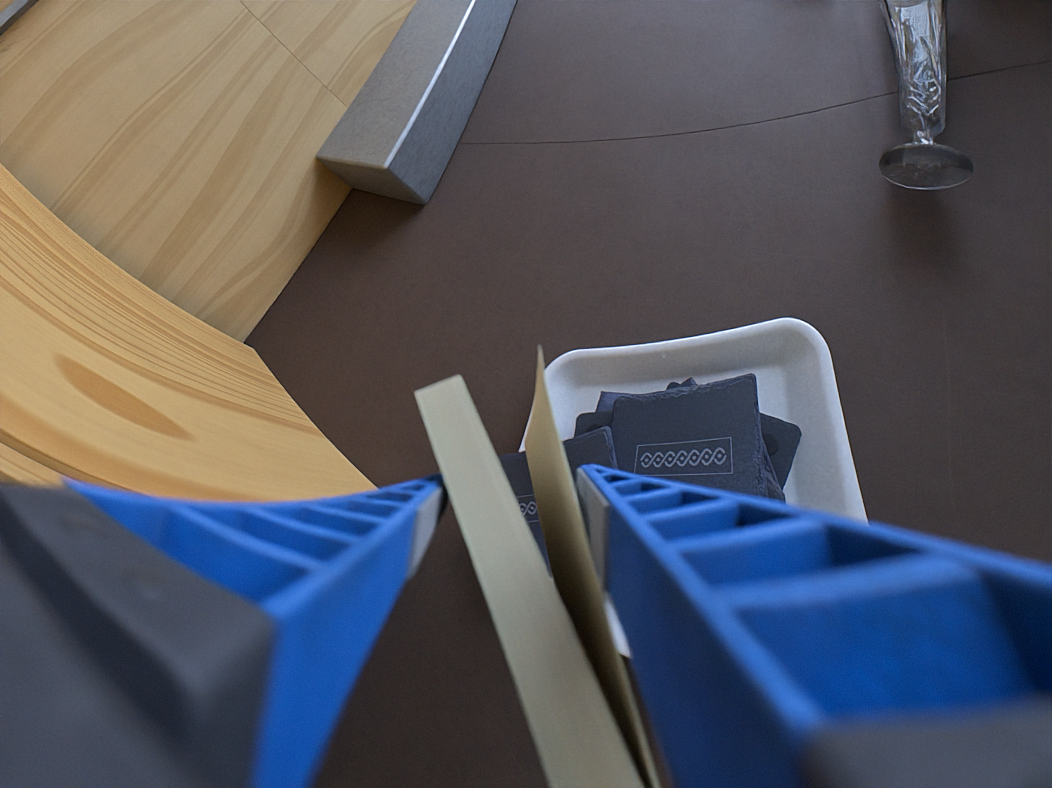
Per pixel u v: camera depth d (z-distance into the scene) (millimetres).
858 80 126
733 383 77
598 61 443
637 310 193
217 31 610
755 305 114
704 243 187
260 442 200
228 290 500
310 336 418
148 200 488
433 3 760
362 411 276
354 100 689
